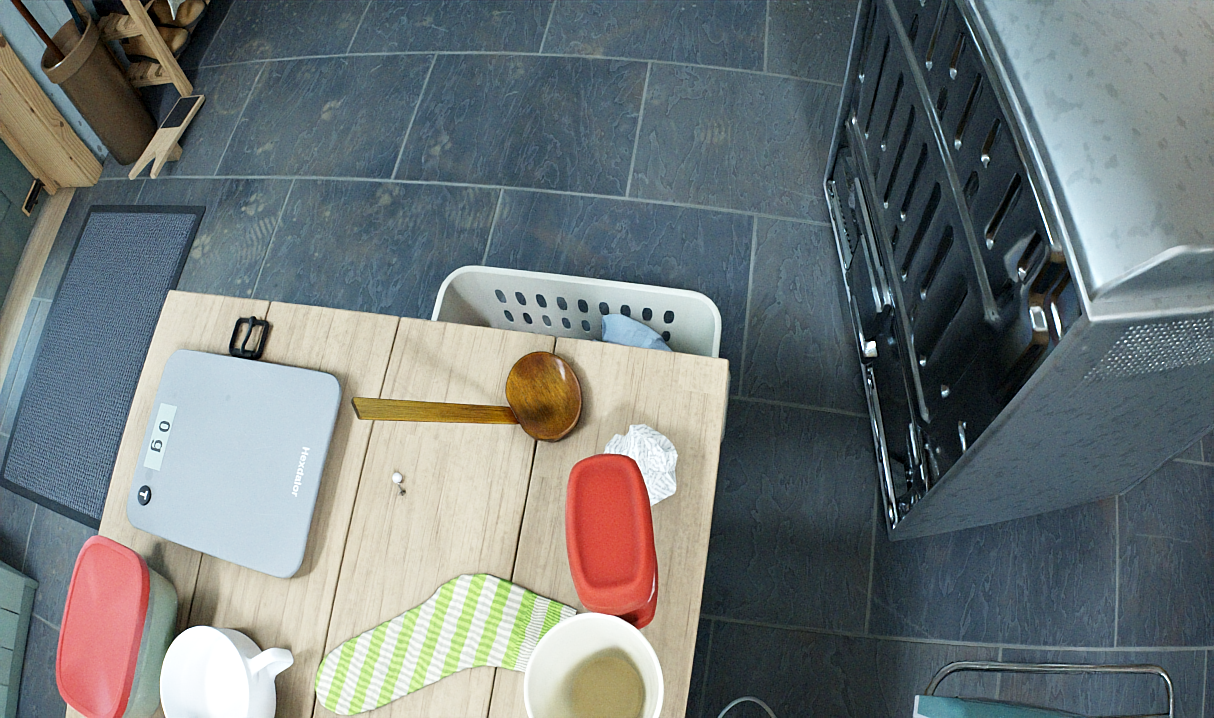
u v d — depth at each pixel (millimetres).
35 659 1473
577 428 634
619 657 551
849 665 1355
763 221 1712
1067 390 776
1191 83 610
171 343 706
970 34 819
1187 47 630
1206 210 553
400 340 679
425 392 658
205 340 702
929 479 1204
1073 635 1310
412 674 569
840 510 1464
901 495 1373
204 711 564
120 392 1714
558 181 1800
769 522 1471
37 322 1852
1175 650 1254
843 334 1597
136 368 1734
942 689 1314
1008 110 766
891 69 1135
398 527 617
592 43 1958
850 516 1458
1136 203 581
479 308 1516
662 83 1883
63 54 1705
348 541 616
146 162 1923
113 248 1896
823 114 1809
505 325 1560
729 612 1417
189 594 609
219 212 1891
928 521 1276
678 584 581
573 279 1400
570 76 1920
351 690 567
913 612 1376
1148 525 1363
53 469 1656
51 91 1733
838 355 1581
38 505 1630
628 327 1430
